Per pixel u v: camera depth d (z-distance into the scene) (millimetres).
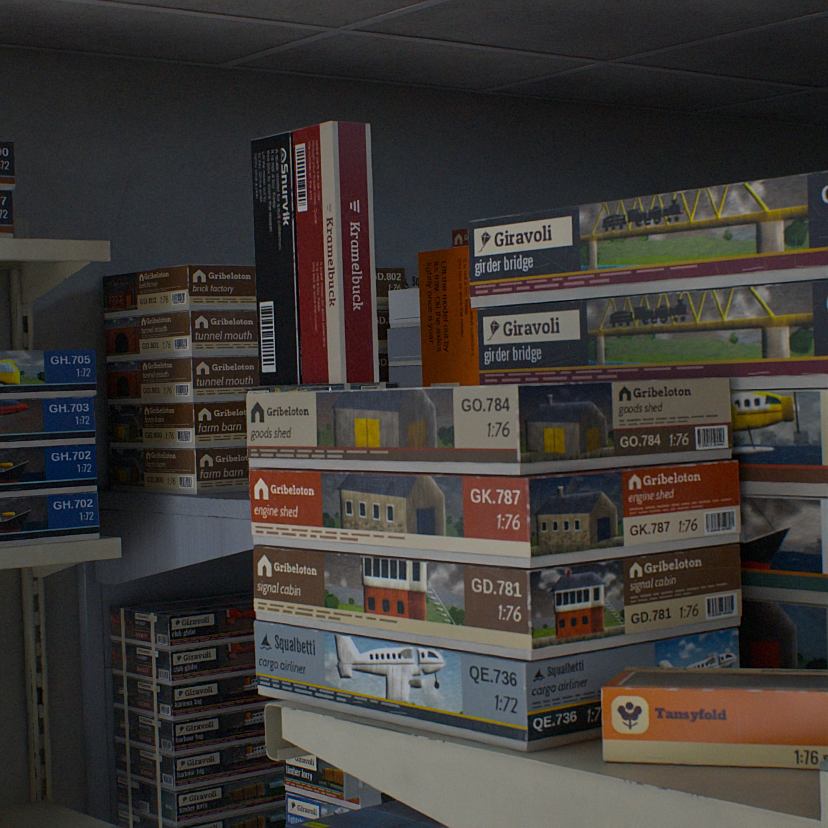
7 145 2518
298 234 2489
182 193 3048
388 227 3326
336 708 1211
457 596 1103
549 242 1328
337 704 1210
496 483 1069
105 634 2916
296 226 2500
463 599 1098
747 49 3105
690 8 2740
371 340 2447
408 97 3359
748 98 3669
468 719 1096
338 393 1195
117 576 2844
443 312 2592
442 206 3409
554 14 2754
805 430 1146
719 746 997
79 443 2585
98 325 2945
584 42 2997
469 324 2550
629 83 3428
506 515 1063
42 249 2539
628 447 1108
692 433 1144
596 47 3046
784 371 1158
